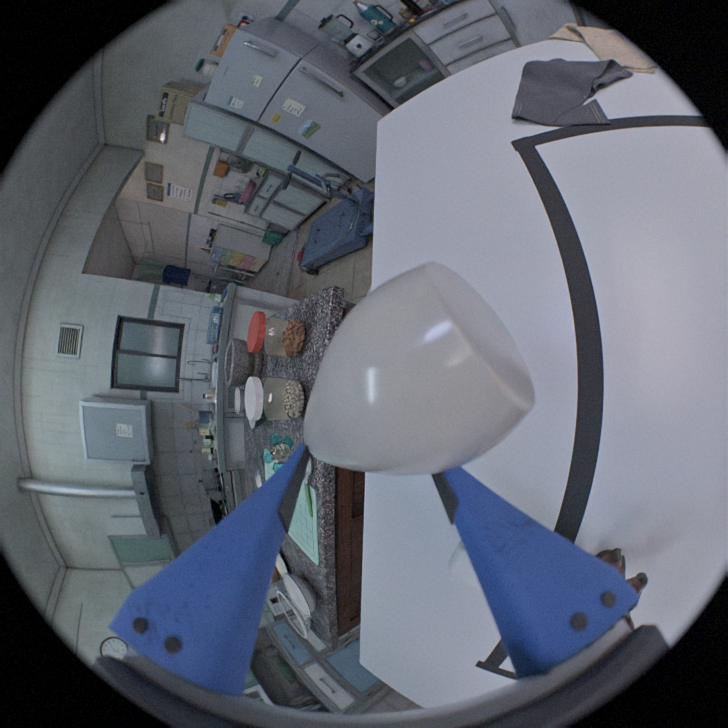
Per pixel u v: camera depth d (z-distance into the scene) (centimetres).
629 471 10.0
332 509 39.0
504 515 5.2
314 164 159.7
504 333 6.9
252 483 71.7
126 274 293.4
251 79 53.2
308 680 43.5
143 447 118.7
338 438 6.7
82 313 92.8
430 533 23.9
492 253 21.8
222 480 154.1
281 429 51.5
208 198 216.6
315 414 7.9
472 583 13.0
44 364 61.2
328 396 6.4
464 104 22.2
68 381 82.8
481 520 5.3
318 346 41.5
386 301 5.3
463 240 24.5
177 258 358.5
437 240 27.3
